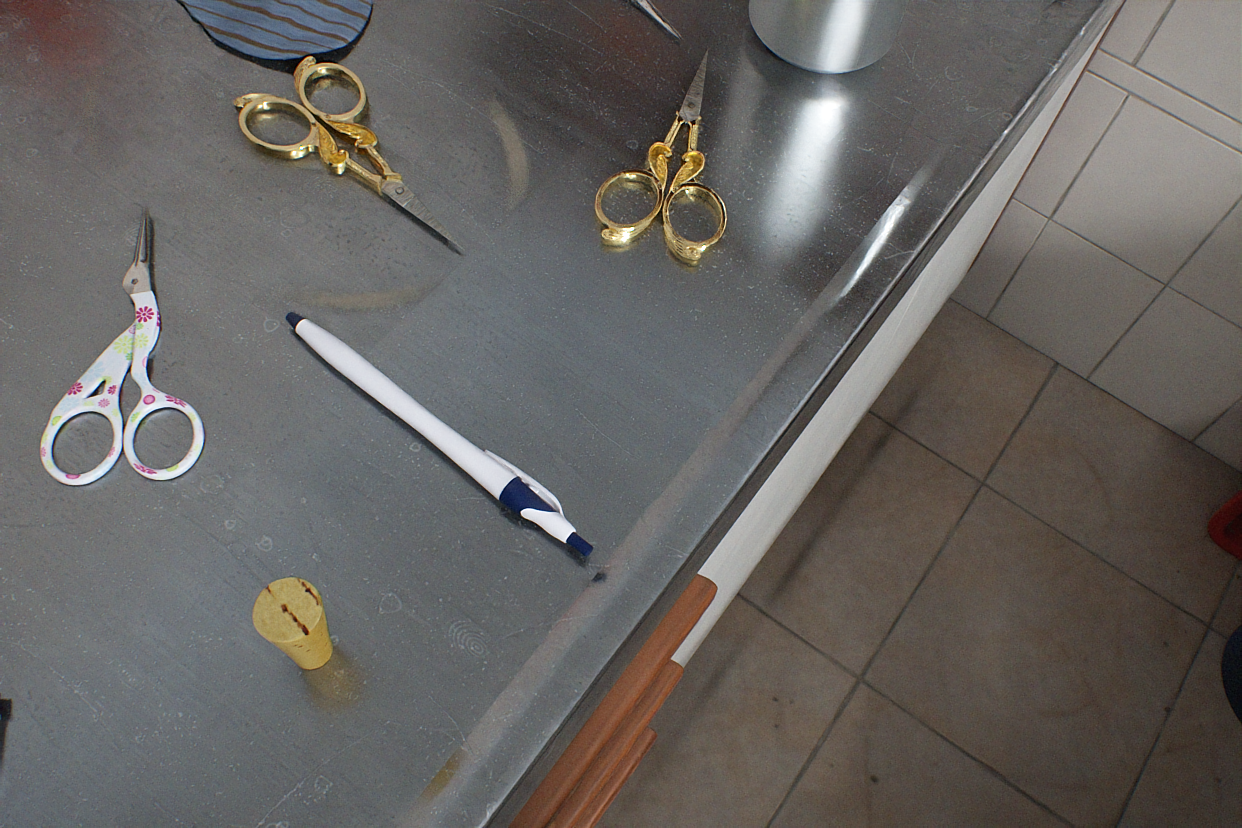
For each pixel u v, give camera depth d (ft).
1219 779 4.045
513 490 1.192
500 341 1.321
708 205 1.449
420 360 1.298
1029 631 4.250
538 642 1.151
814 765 3.931
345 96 1.480
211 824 1.039
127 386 1.247
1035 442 4.655
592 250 1.397
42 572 1.137
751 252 1.419
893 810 3.883
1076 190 4.138
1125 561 4.430
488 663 1.136
